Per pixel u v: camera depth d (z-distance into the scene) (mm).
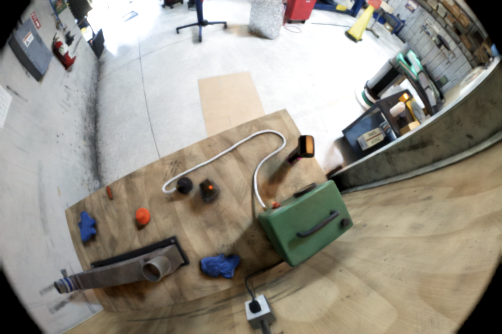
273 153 788
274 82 1995
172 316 508
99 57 1965
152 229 645
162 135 1667
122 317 472
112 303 472
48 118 724
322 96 2015
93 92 1674
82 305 399
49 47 530
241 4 2673
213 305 567
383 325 141
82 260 516
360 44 2692
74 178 1009
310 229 458
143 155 1586
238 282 617
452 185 332
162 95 1808
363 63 2437
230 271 589
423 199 464
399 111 1018
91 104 1594
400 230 430
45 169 635
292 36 2381
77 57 1182
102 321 371
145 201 677
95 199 639
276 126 841
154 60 1978
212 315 479
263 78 1998
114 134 1614
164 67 1943
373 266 368
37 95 531
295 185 765
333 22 2859
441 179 440
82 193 1067
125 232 621
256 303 378
